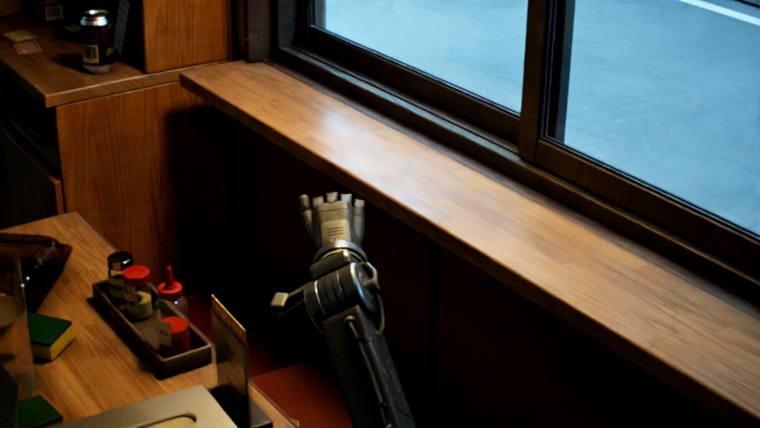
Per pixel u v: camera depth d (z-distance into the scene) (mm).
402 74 1920
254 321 2220
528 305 1573
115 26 2501
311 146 1773
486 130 1768
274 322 2226
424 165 1708
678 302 1326
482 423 1739
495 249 1451
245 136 2200
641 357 1237
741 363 1199
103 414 1347
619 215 1491
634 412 1434
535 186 1625
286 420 1464
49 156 2227
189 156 2298
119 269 1695
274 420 1463
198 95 2071
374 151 1757
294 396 1896
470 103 1781
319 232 1331
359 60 2024
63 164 2131
